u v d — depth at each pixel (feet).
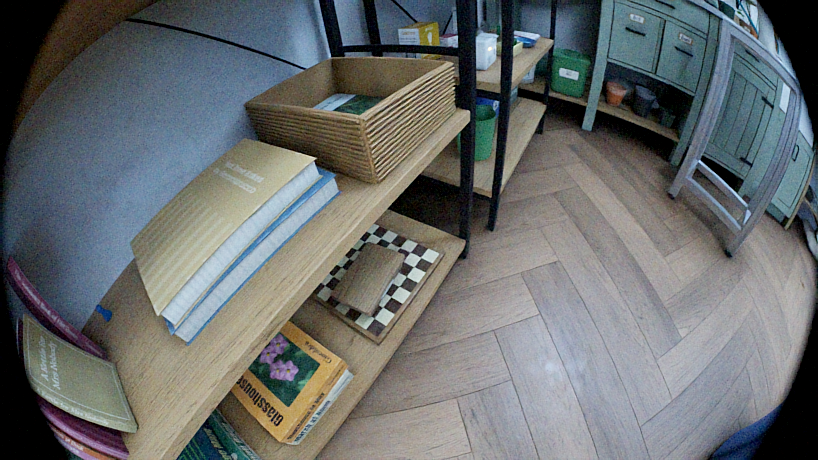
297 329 1.790
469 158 1.936
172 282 0.744
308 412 1.464
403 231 2.729
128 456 0.413
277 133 1.444
